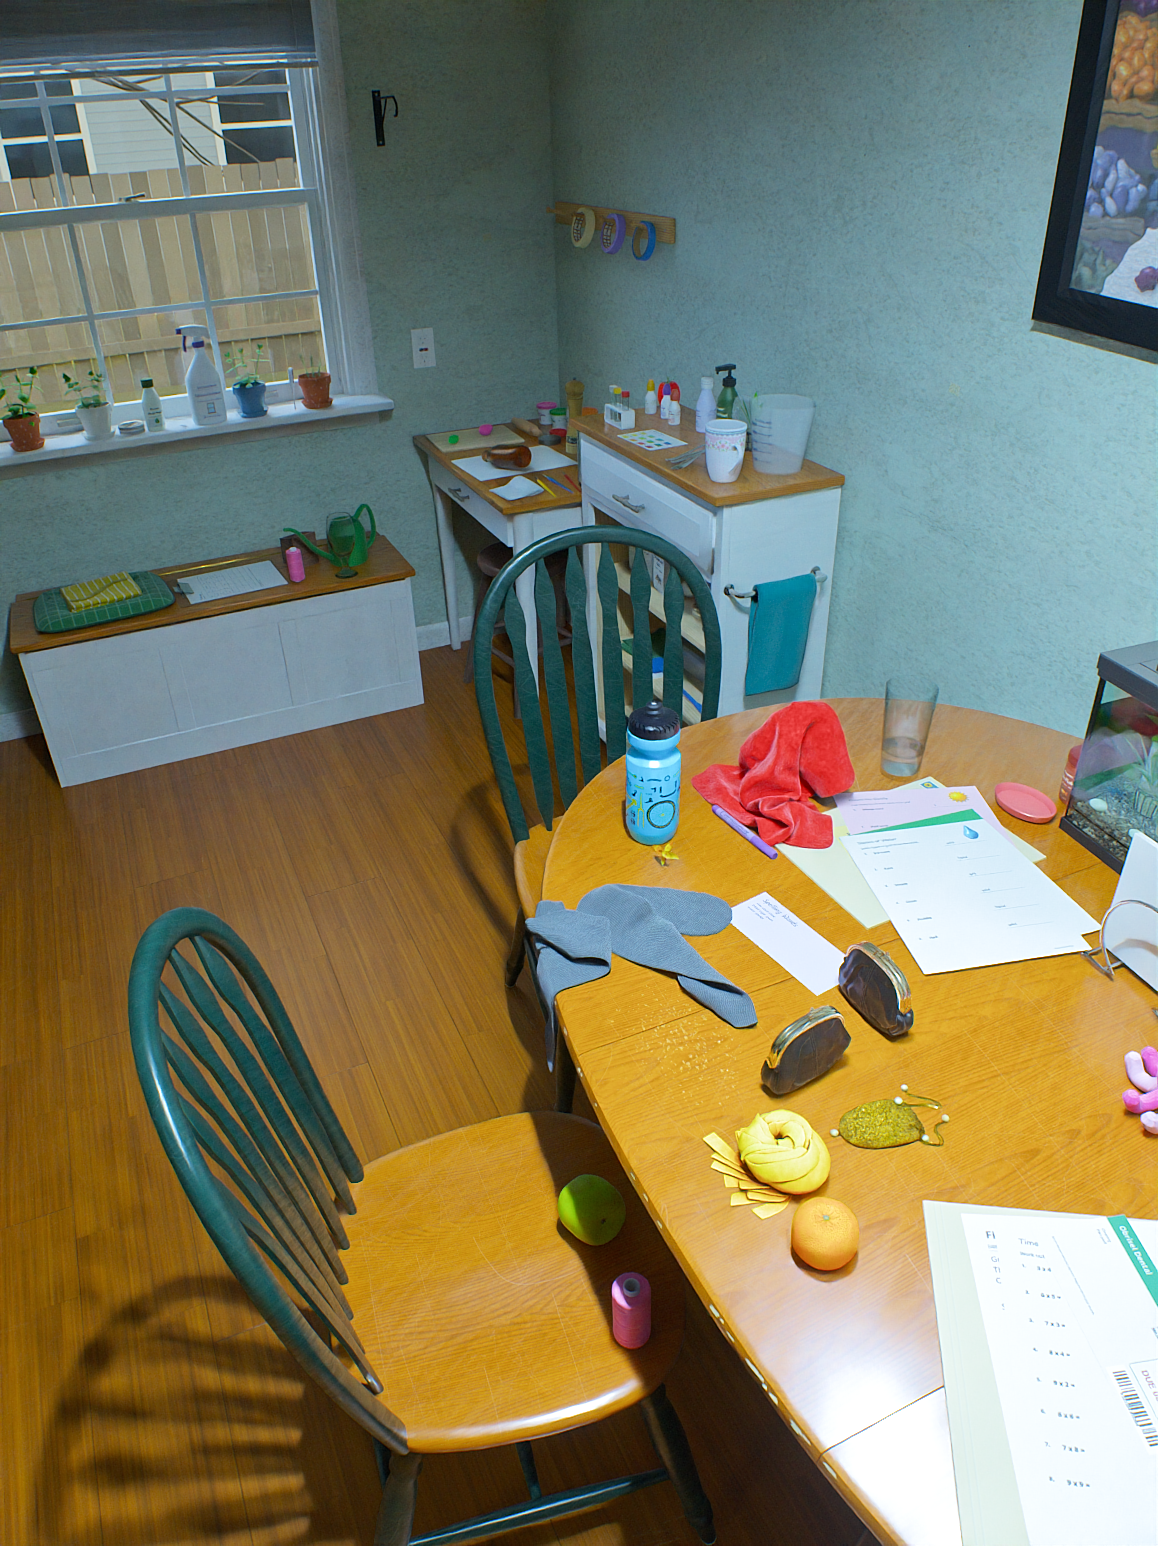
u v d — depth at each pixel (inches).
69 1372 63.92
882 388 82.56
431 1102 81.56
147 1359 64.64
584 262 123.47
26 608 119.14
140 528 125.69
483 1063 84.76
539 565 74.04
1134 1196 39.04
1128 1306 35.14
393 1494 46.86
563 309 131.78
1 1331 66.18
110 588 118.10
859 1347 34.68
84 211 109.47
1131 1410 32.20
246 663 123.34
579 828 60.16
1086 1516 29.74
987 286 70.43
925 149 72.18
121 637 115.70
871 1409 32.94
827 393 88.91
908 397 80.16
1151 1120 40.64
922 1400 33.11
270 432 126.09
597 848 58.53
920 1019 47.11
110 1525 56.50
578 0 109.61
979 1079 44.11
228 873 106.58
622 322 118.65
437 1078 83.57
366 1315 48.50
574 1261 50.72
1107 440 64.89
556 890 55.55
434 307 127.42
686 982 48.73
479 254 126.55
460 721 131.17
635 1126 42.70
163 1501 57.59
